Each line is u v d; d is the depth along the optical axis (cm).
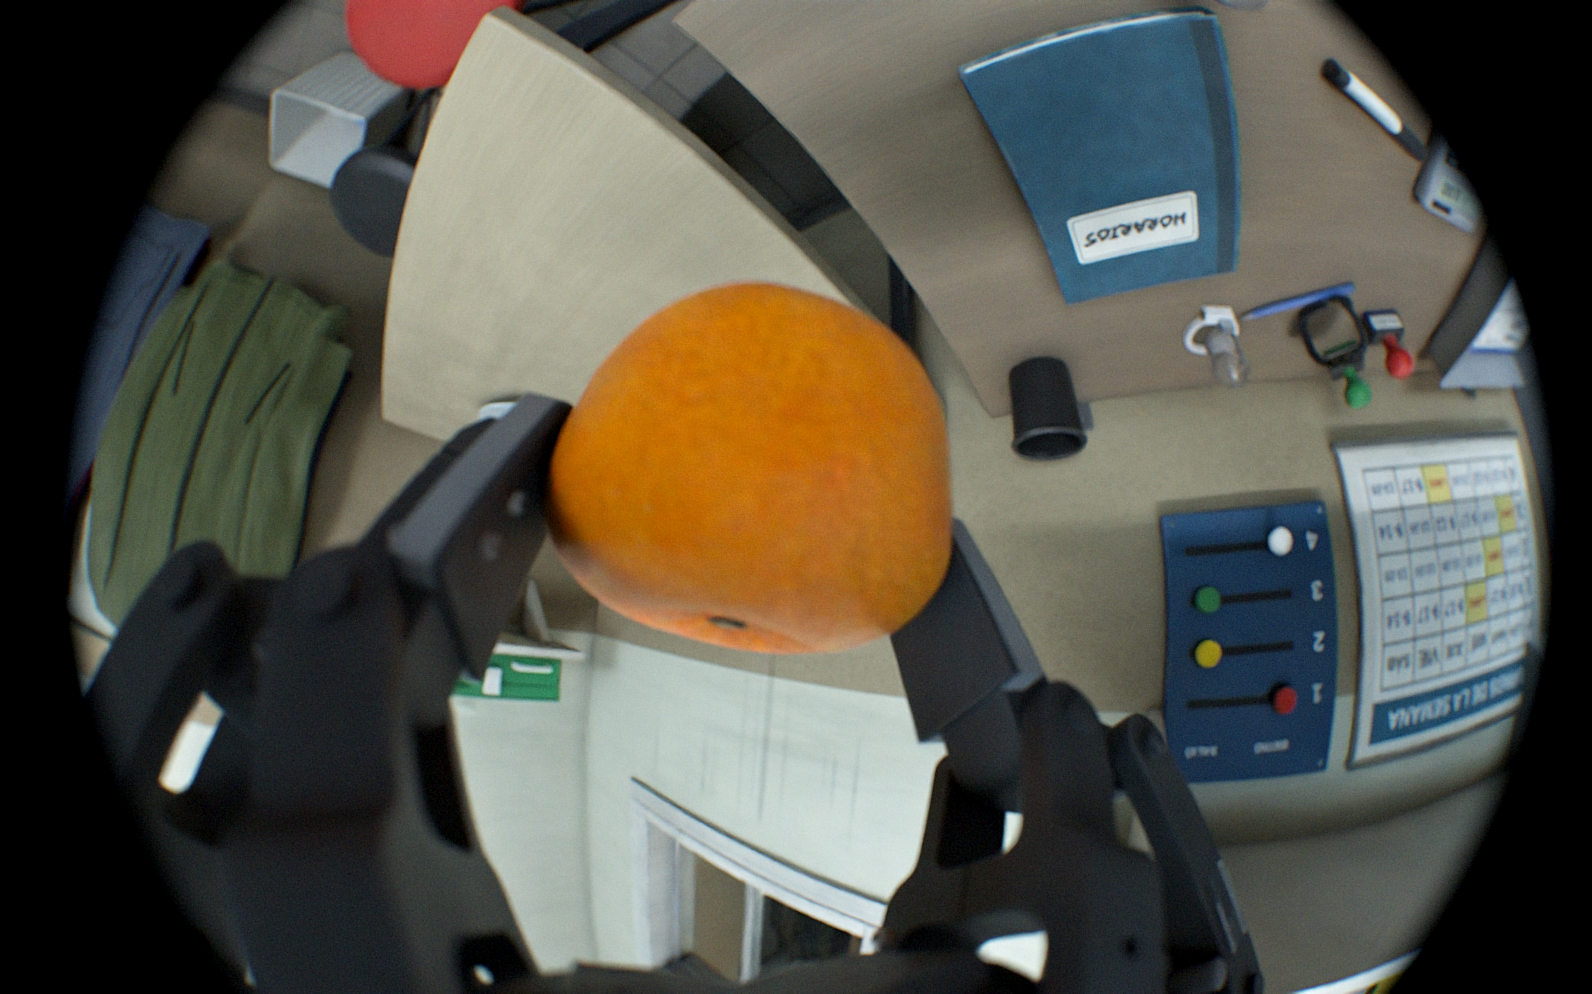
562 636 96.7
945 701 5.8
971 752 5.2
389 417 59.3
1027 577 46.8
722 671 72.5
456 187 19.5
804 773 57.7
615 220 26.5
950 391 58.9
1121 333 32.8
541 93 14.3
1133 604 38.4
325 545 51.2
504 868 68.5
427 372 45.8
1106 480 43.2
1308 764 19.2
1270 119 7.2
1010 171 20.2
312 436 41.0
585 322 39.2
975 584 6.1
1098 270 24.8
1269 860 16.6
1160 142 12.9
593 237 27.9
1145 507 39.7
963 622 6.0
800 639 5.3
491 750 75.8
